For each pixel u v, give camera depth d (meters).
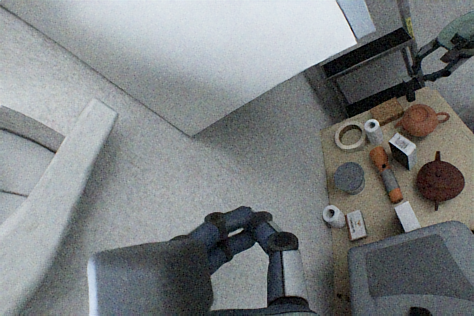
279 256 0.118
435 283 0.222
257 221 0.158
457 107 0.932
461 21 0.311
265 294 0.274
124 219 0.169
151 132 0.221
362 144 0.593
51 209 0.097
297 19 0.135
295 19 0.136
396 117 0.550
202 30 0.149
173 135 0.245
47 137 0.148
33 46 0.140
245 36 0.152
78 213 0.137
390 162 0.519
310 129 0.677
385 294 0.254
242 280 0.251
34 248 0.086
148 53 0.167
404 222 0.355
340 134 0.664
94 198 0.153
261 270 0.285
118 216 0.165
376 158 0.513
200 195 0.248
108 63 0.173
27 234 0.086
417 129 0.444
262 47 0.158
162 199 0.207
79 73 0.166
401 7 0.546
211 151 0.287
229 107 0.216
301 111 0.665
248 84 0.191
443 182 0.350
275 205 0.368
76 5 0.127
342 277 0.460
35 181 0.146
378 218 0.475
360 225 0.475
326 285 0.435
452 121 0.430
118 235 0.159
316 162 0.619
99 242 0.143
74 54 0.162
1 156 0.135
